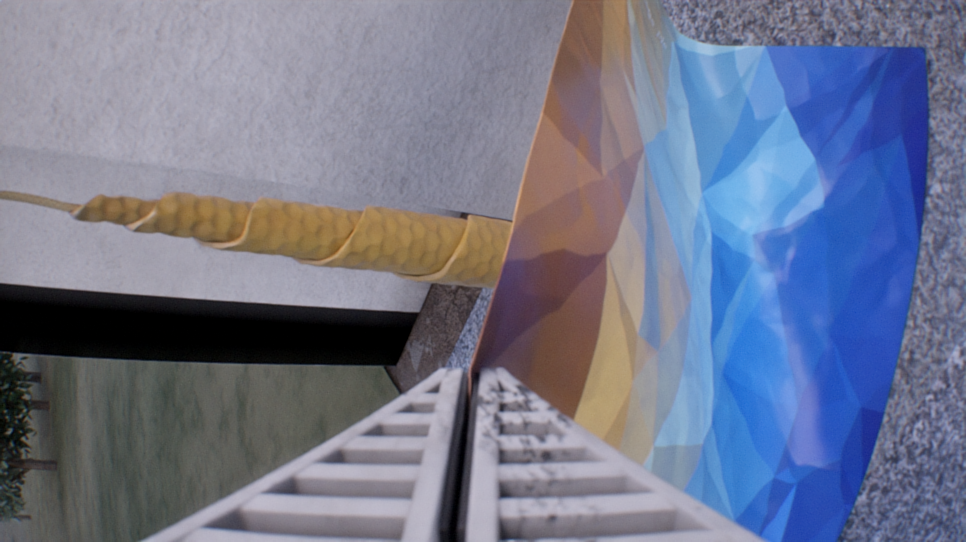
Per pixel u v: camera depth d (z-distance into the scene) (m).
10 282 1.238
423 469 0.074
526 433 0.088
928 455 0.182
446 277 0.199
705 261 0.236
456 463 0.078
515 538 0.064
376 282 1.771
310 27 0.791
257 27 0.757
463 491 0.071
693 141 0.253
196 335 1.574
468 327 0.397
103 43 0.667
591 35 0.165
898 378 0.197
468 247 0.197
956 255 0.182
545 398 0.135
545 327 0.130
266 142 0.848
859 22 0.214
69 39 0.641
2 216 1.157
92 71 0.678
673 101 0.252
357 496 0.073
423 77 0.911
